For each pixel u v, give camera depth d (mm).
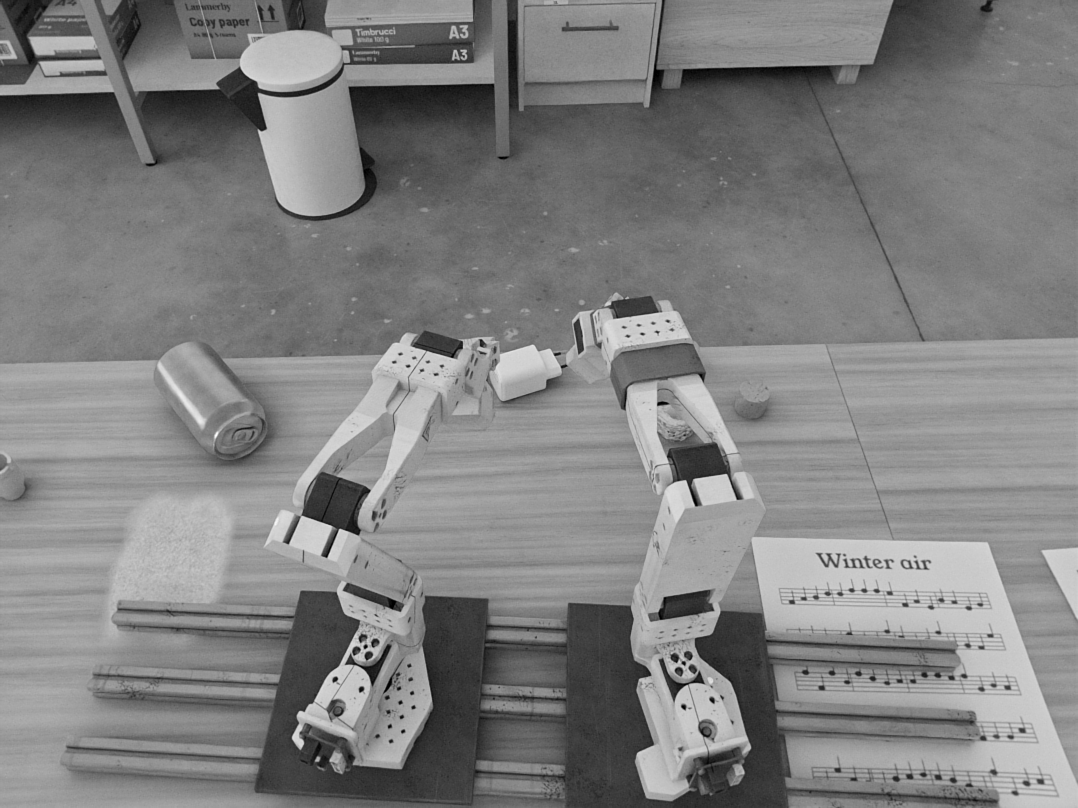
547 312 2263
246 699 698
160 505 835
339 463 540
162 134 2797
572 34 2665
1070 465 849
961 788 642
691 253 2401
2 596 776
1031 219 2470
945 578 773
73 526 821
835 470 849
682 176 2621
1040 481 838
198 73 2610
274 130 2304
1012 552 790
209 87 2589
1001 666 721
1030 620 748
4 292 2339
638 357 574
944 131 2748
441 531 811
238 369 945
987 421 885
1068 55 3024
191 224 2509
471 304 2286
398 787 643
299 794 644
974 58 3023
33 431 894
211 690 697
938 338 2183
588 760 653
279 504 833
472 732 667
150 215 2537
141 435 889
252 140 2770
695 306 2268
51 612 766
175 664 734
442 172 2653
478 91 2935
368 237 2464
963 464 852
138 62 2656
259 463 864
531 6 2602
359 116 2849
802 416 892
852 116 2806
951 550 791
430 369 571
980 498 827
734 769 584
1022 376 922
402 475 527
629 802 634
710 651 706
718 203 2537
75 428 896
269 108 2253
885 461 855
